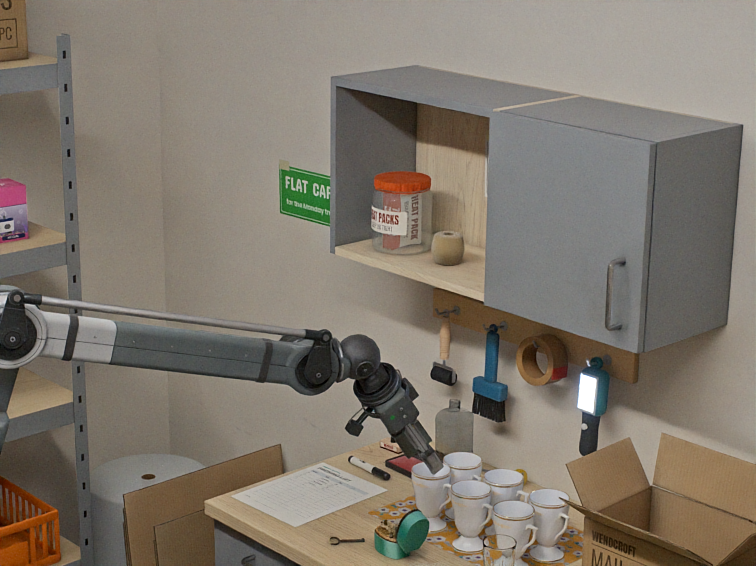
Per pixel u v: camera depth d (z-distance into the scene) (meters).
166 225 4.562
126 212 4.477
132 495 3.994
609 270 2.940
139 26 4.368
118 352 2.751
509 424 3.679
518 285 3.177
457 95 3.304
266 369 2.857
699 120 3.077
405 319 3.877
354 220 3.631
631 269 2.954
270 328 2.791
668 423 3.327
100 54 4.304
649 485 3.242
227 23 4.174
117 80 4.359
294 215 4.115
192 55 4.314
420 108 3.677
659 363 3.314
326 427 4.189
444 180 3.664
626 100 3.247
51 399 3.892
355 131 3.572
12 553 3.885
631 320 2.978
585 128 2.998
